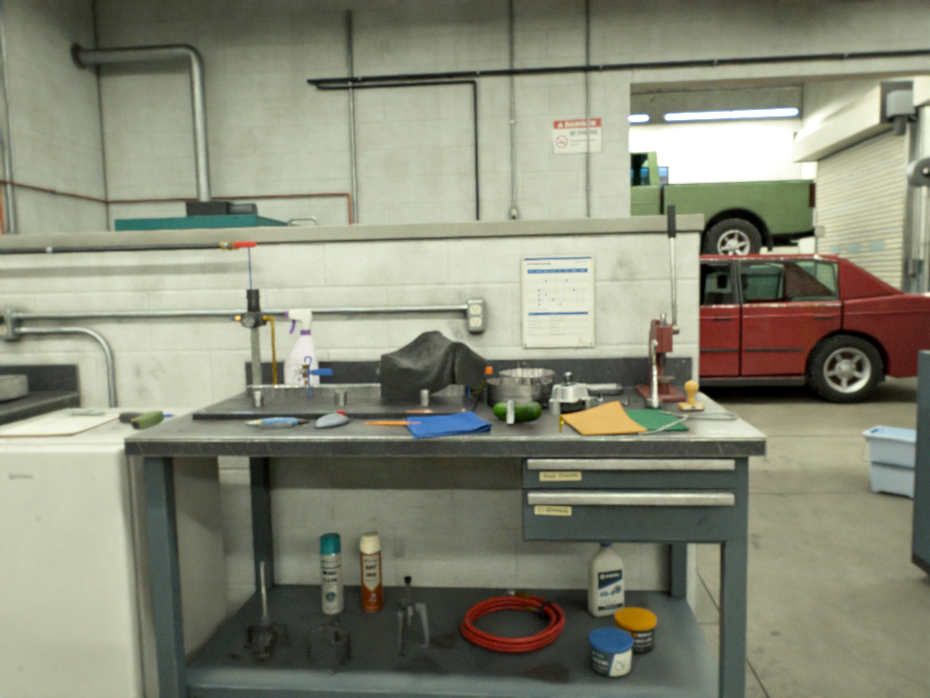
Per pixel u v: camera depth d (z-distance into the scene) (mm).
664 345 1998
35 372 2425
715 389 7819
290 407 1929
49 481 1720
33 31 4739
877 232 10563
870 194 10753
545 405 1920
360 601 2255
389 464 2355
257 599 2286
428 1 5175
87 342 2407
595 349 2258
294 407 1928
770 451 4980
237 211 4760
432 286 2287
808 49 4978
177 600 1749
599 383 2258
